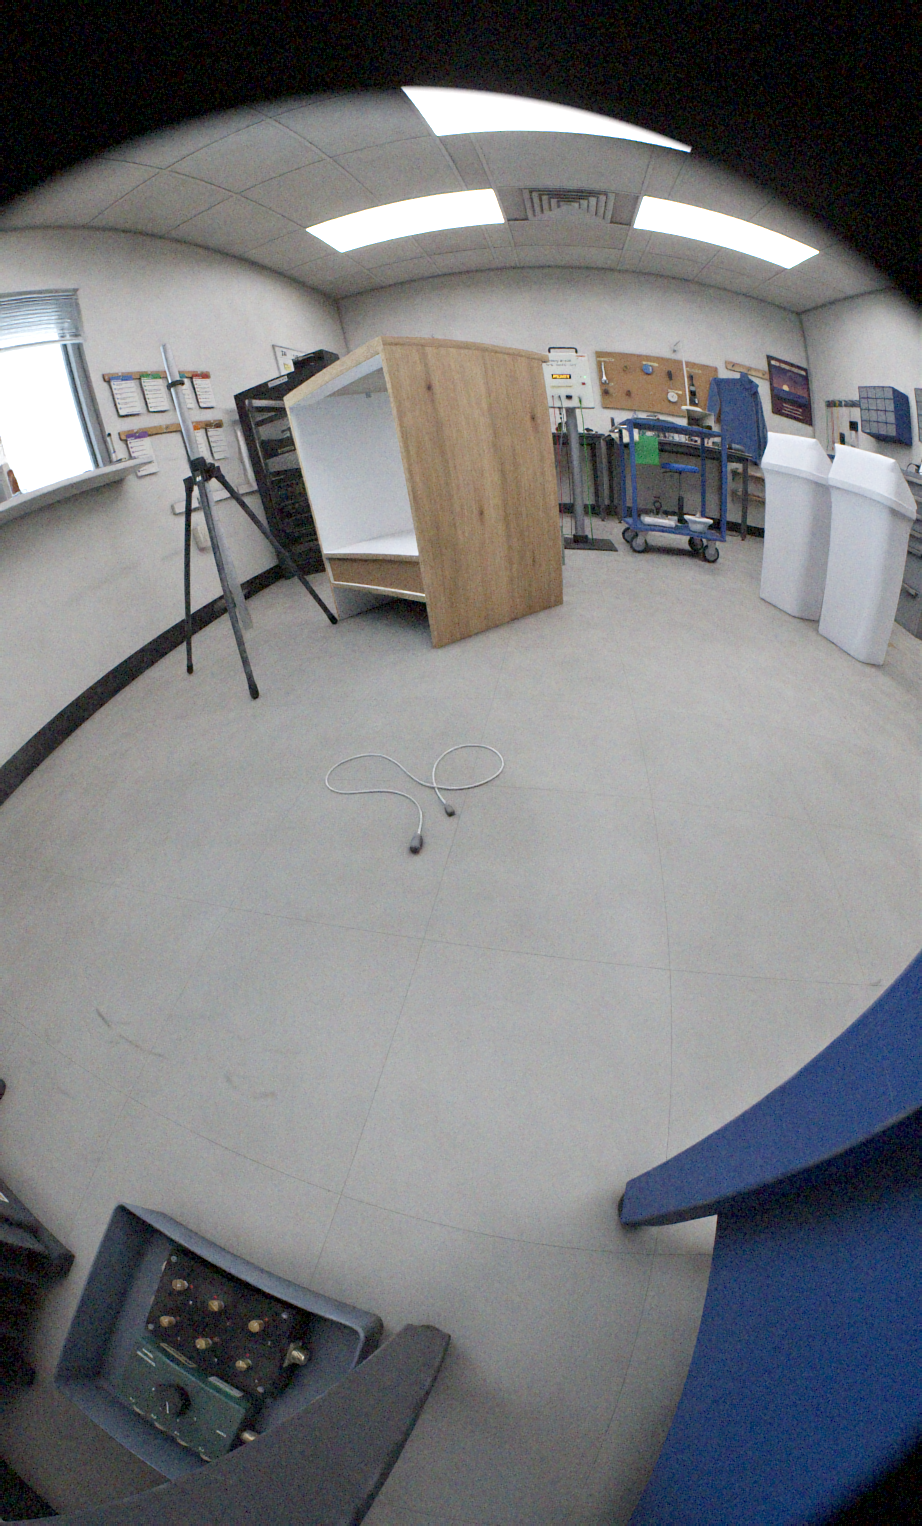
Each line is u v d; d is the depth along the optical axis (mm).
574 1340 254
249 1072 491
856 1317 56
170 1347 265
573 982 496
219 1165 419
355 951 581
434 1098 441
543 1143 388
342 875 675
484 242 1171
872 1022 85
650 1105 385
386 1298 312
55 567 1197
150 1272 332
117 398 1069
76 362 800
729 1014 422
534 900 583
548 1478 154
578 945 526
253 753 978
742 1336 120
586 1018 464
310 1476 54
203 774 965
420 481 881
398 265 1548
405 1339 228
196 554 1881
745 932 481
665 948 497
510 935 555
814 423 1557
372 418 1138
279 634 1605
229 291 1199
